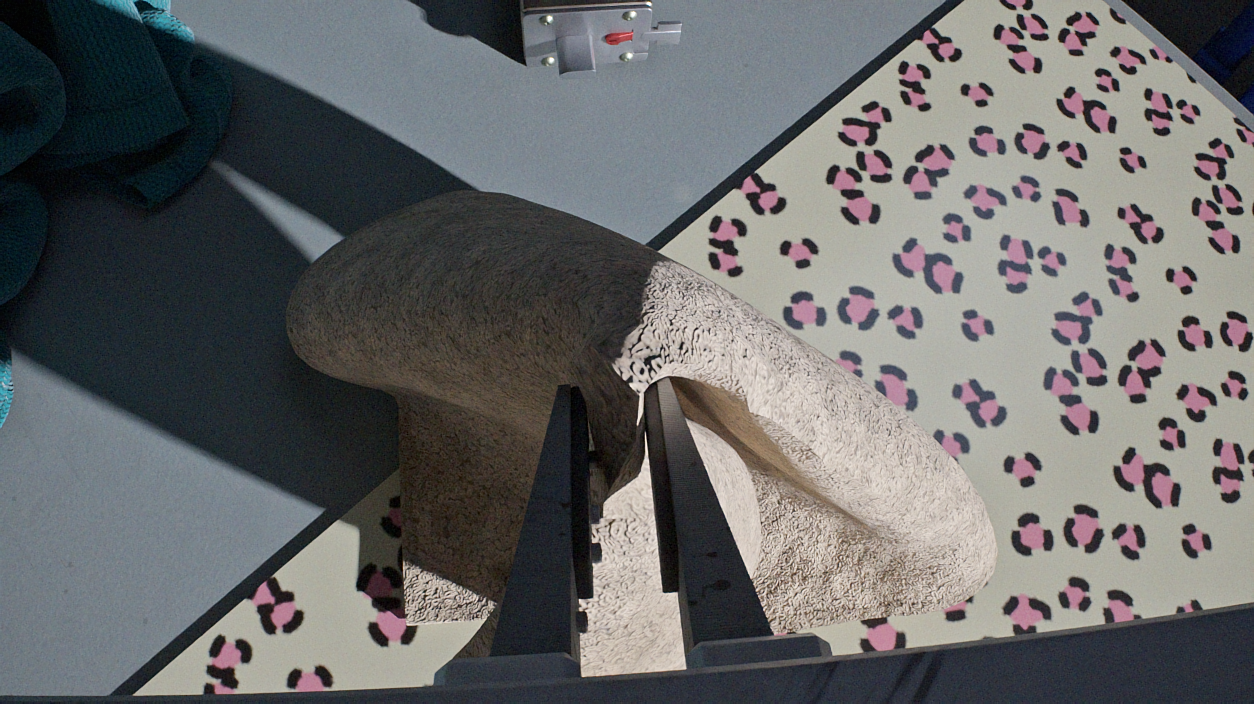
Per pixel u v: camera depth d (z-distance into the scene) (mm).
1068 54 346
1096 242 318
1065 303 309
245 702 60
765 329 175
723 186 316
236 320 287
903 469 206
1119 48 350
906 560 257
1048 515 283
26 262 270
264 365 283
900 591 264
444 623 260
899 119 329
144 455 271
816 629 266
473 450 268
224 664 251
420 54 326
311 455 275
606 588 145
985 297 307
